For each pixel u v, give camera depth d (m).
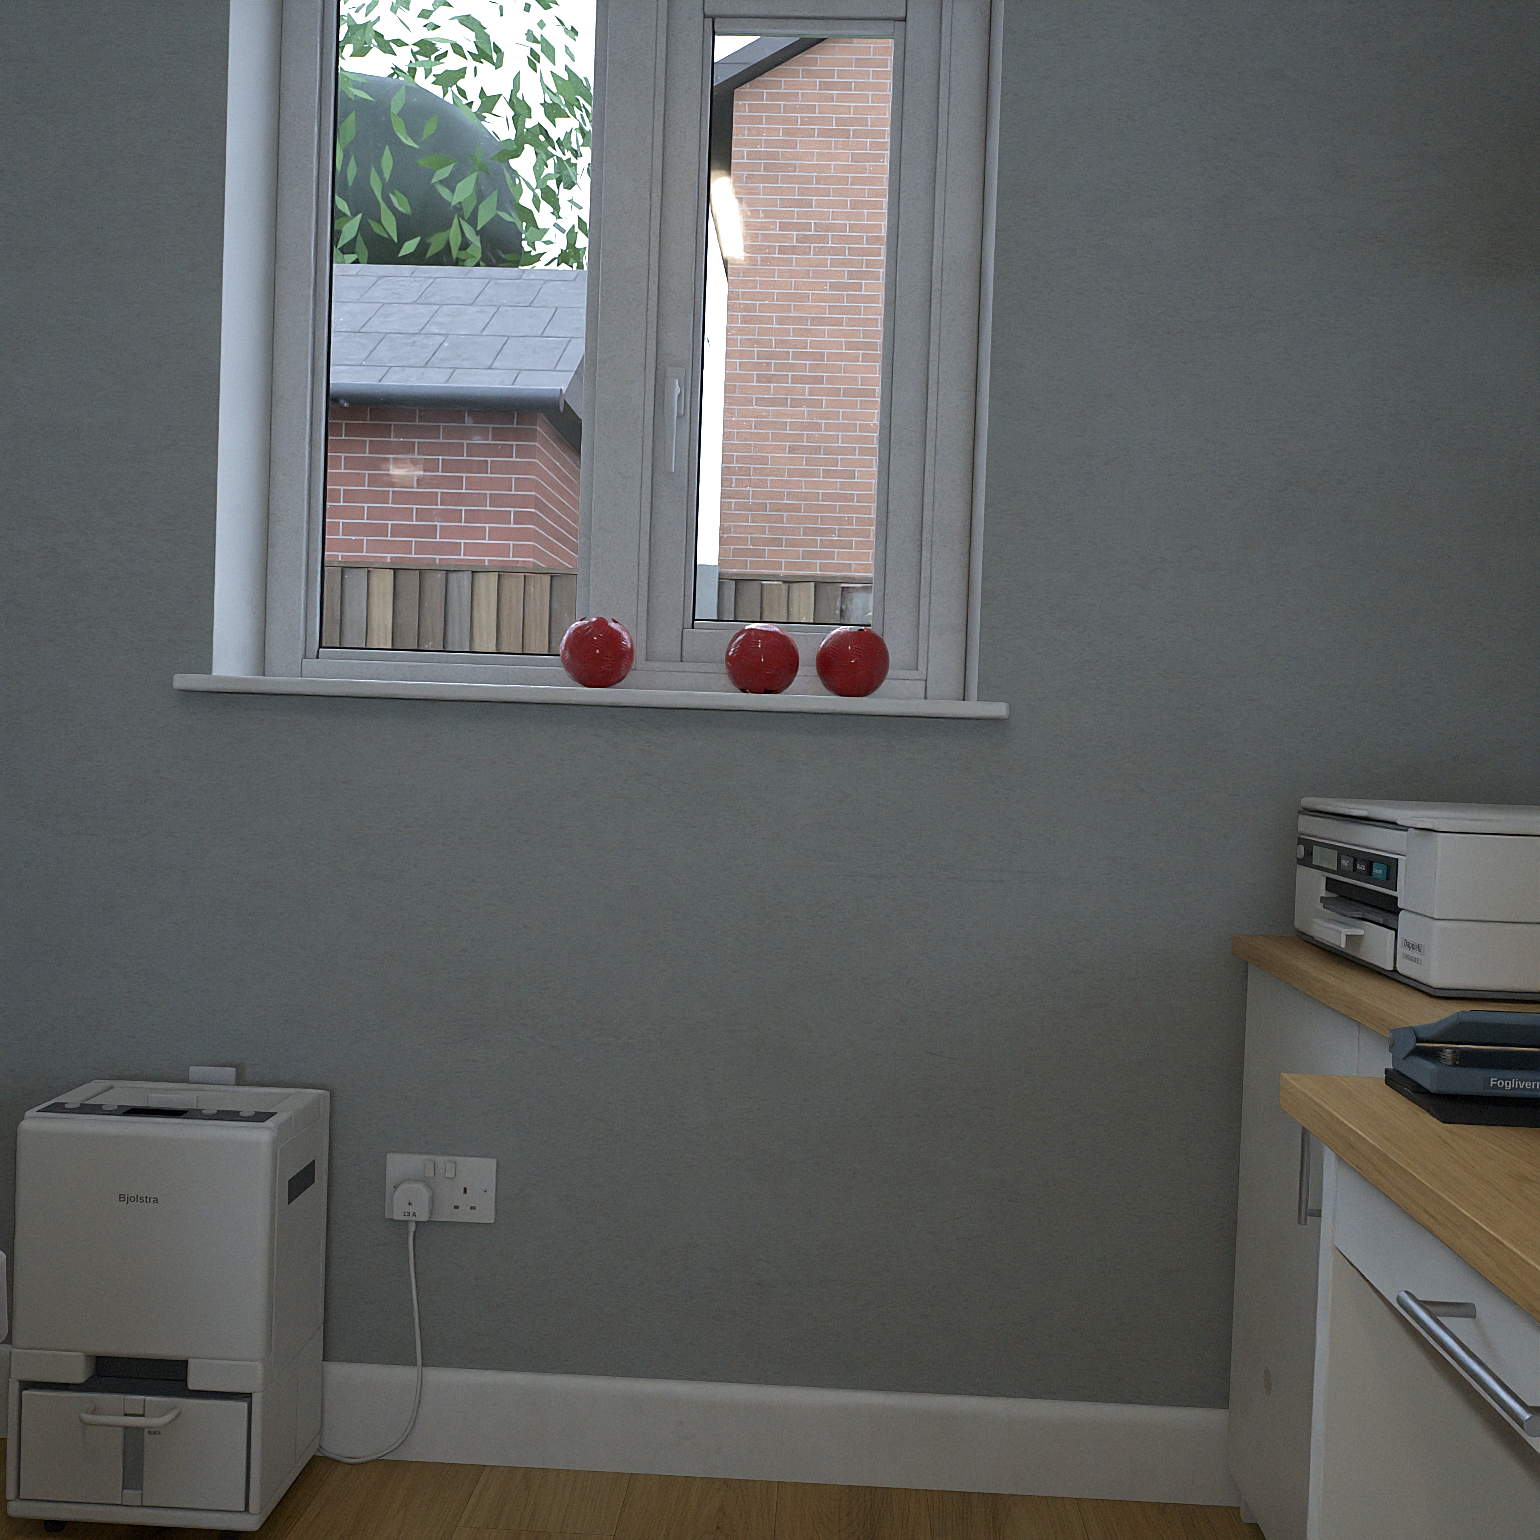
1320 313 1.879
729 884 1.926
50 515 1.951
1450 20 1.865
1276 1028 1.738
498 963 1.940
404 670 2.108
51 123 1.939
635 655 2.096
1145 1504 1.901
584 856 1.933
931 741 1.911
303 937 1.950
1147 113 1.882
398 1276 1.955
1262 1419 1.736
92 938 1.961
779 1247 1.934
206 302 1.936
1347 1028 1.502
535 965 1.939
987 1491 1.915
